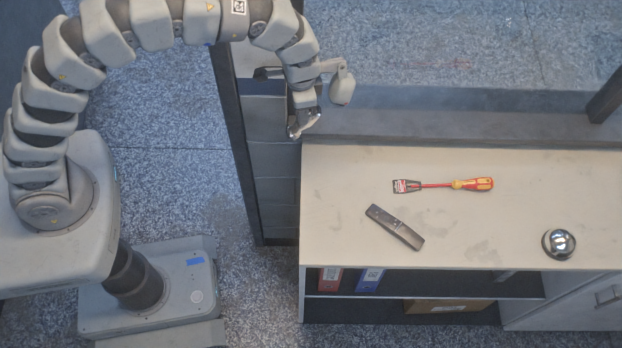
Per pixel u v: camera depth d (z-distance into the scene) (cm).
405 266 121.0
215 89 257.2
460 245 123.8
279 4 82.5
